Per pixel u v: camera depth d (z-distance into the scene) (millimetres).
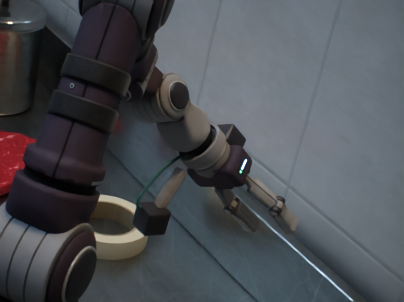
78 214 541
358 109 874
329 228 928
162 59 1173
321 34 908
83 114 533
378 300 875
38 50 1295
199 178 791
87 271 556
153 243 1071
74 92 536
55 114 538
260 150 1015
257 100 1010
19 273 530
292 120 962
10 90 1281
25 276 529
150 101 712
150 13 545
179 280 1011
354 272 901
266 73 991
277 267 964
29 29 1247
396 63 824
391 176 845
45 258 526
